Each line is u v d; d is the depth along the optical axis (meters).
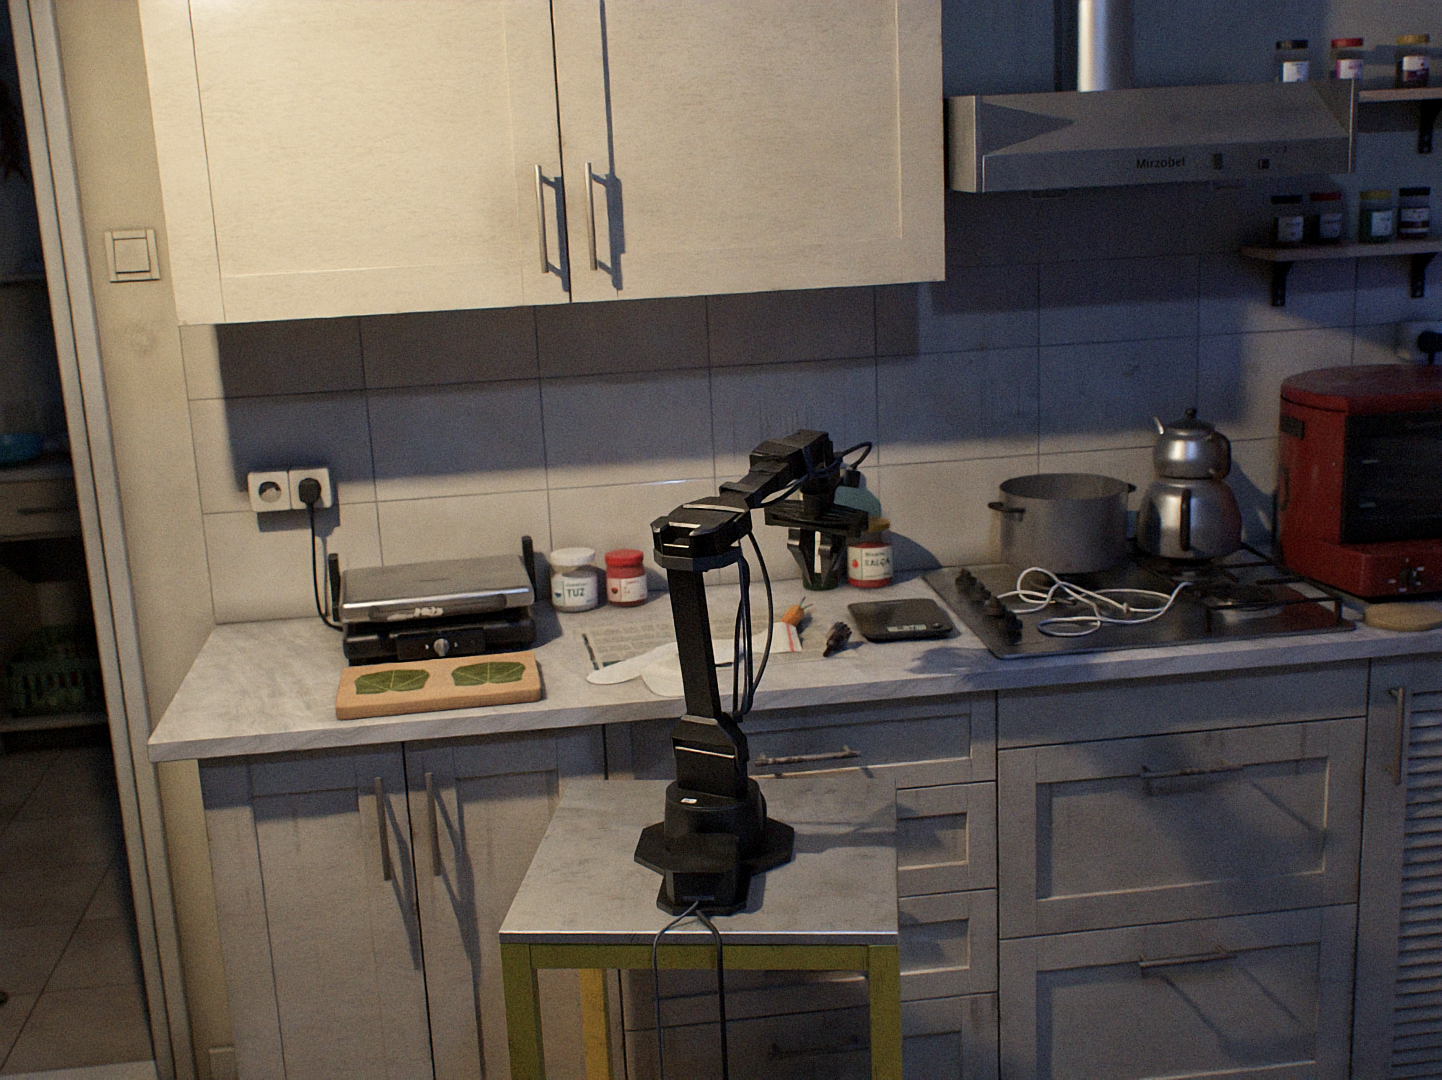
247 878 2.488
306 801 2.480
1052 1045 2.731
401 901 2.526
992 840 2.624
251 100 2.478
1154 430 3.111
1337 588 2.871
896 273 2.648
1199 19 2.947
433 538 2.991
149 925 3.072
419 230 2.550
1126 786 2.640
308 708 2.512
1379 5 2.980
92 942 3.783
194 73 2.452
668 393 2.983
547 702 2.488
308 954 2.536
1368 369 3.026
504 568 2.836
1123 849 2.665
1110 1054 2.748
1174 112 2.580
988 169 2.487
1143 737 2.617
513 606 2.723
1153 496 2.930
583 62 2.516
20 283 5.203
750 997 2.635
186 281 2.518
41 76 2.702
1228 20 2.953
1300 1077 2.795
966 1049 2.704
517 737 2.490
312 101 2.488
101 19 2.727
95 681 5.183
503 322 2.919
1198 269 3.051
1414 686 2.654
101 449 2.848
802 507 2.418
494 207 2.556
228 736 2.409
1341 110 2.564
